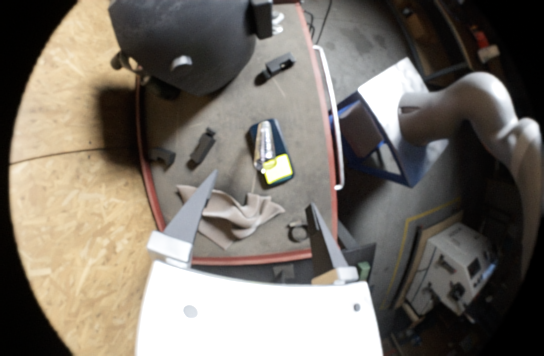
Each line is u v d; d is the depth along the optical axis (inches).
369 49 40.76
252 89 11.97
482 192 52.20
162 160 13.13
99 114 7.61
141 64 3.97
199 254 15.12
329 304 2.52
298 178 13.45
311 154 13.05
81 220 5.66
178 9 2.71
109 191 9.16
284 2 9.58
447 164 48.99
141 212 13.06
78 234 5.07
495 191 41.13
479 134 7.09
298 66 11.52
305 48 11.11
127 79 10.28
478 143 45.50
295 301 2.34
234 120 12.50
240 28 5.78
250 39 7.59
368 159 49.29
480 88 4.45
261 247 14.79
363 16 36.82
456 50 33.06
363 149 39.02
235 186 13.60
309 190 13.65
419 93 15.26
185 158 13.11
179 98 11.98
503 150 3.45
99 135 7.96
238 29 5.75
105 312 4.56
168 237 2.50
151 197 13.01
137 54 3.38
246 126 12.61
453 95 8.48
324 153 13.02
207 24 4.12
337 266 4.13
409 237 56.03
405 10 24.78
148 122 12.34
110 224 8.68
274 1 9.35
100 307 4.37
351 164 44.41
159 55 4.11
